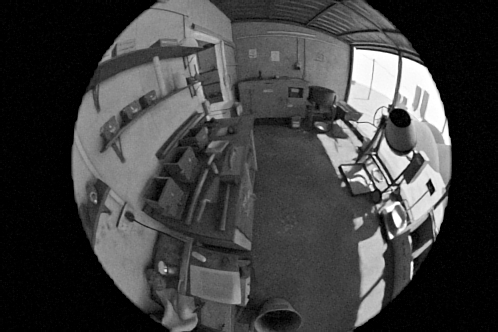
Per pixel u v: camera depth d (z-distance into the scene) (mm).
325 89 2243
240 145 942
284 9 862
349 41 1383
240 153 871
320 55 2004
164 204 451
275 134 2575
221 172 753
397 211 867
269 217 1342
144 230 417
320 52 1942
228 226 507
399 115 799
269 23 1503
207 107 1287
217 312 219
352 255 817
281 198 1515
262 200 1513
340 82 2438
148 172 554
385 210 985
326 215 1269
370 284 398
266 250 1060
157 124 619
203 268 426
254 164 1751
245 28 1618
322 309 407
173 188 543
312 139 2391
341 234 1051
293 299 600
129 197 366
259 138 2499
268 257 1000
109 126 172
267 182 1711
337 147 2174
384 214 951
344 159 1921
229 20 1326
